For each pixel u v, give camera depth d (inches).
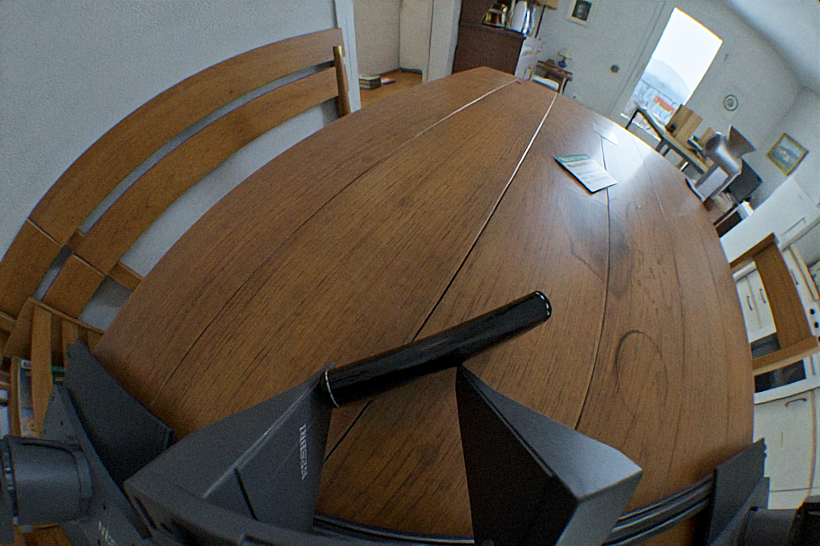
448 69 46.63
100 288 13.25
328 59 21.66
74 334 9.17
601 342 5.49
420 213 7.61
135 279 16.15
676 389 4.45
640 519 2.33
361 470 4.19
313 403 2.84
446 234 7.20
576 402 4.74
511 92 15.96
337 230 7.24
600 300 6.16
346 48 23.57
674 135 26.04
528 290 6.31
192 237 7.28
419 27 79.30
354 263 6.66
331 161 9.14
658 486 3.06
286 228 7.31
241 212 7.79
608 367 5.11
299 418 2.39
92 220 10.51
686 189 11.95
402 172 8.70
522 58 38.67
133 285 16.11
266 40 15.45
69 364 3.39
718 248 8.29
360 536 3.01
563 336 5.63
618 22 38.02
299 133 28.33
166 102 11.06
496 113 12.59
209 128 16.28
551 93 18.32
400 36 87.84
